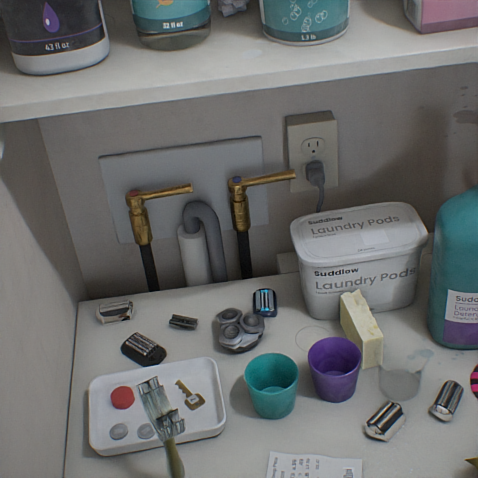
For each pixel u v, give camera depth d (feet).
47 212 3.443
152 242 4.011
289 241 4.111
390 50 2.511
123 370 3.456
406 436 3.059
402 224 3.489
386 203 3.613
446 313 3.266
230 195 3.831
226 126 3.628
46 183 3.505
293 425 3.145
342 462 2.982
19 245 2.882
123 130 3.580
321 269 3.377
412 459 2.975
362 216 3.559
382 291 3.512
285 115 3.627
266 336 3.546
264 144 3.714
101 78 2.526
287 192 3.908
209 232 3.721
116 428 3.183
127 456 3.095
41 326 3.052
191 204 3.707
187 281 4.001
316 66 2.474
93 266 4.067
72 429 3.223
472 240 2.988
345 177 3.890
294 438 3.096
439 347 3.407
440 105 3.688
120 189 3.736
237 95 3.533
